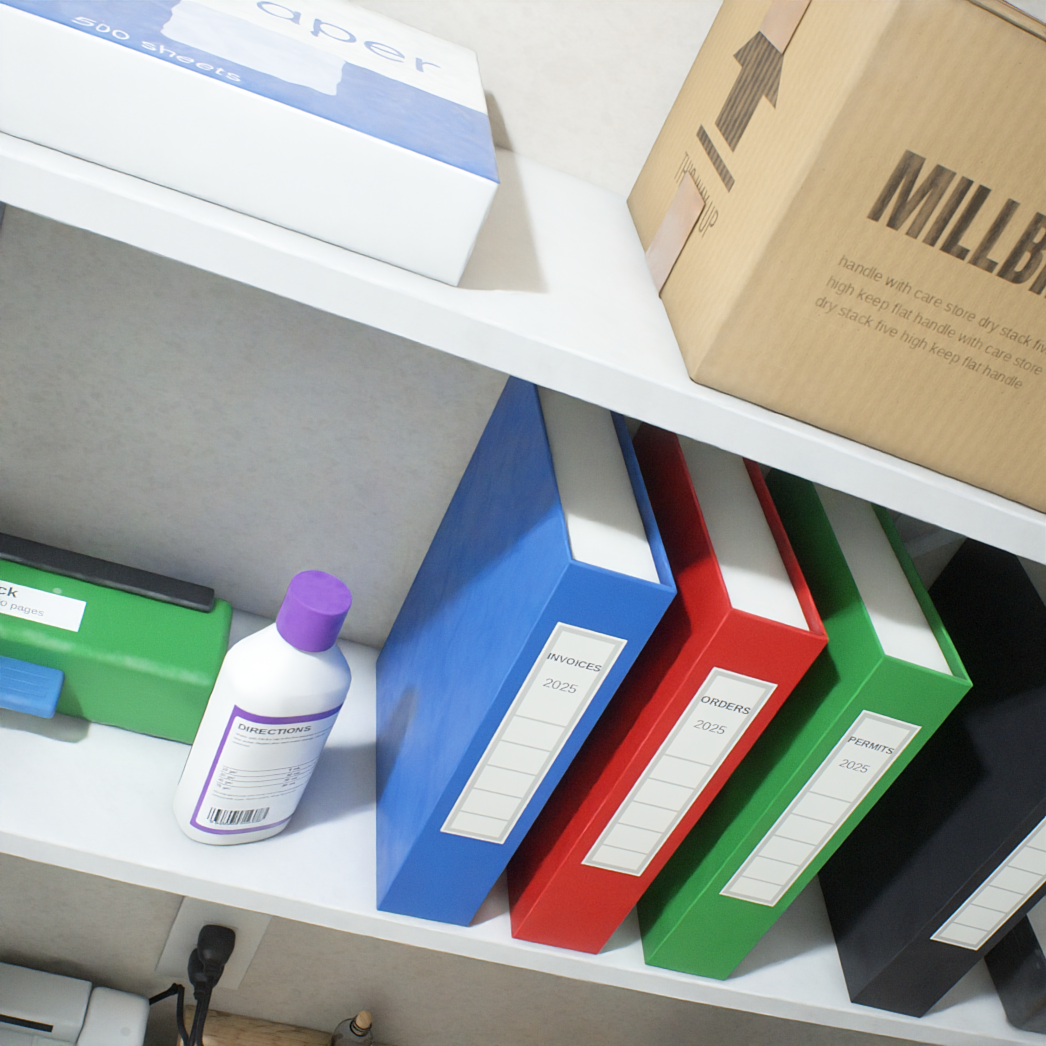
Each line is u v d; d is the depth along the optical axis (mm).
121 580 795
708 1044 1310
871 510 819
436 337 528
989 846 769
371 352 810
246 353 805
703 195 613
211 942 1120
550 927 777
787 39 560
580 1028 1277
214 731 699
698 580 677
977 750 813
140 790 756
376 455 856
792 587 691
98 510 870
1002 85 486
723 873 756
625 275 639
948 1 466
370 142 497
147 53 471
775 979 843
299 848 771
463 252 528
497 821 715
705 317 563
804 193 510
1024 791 755
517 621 655
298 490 869
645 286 638
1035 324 551
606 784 713
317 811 801
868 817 908
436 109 560
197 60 486
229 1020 1218
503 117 724
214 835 737
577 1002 1249
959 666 686
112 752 771
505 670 651
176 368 809
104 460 846
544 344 533
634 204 721
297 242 511
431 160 503
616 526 666
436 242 524
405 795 764
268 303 785
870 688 670
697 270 590
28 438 833
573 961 791
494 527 741
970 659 853
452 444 854
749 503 753
